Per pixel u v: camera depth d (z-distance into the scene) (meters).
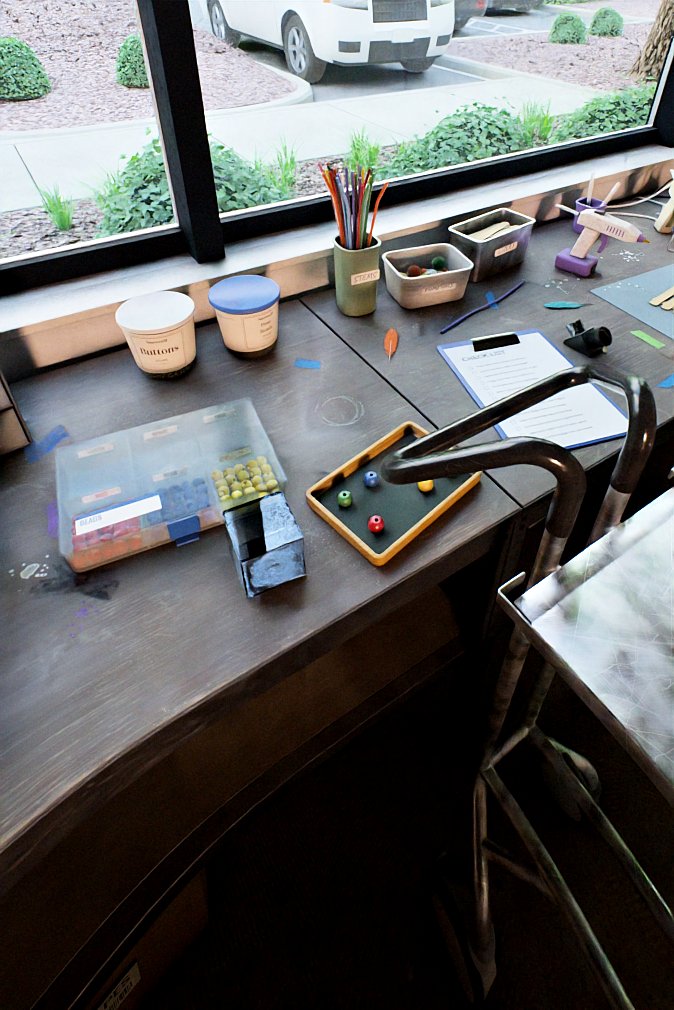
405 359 1.099
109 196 2.480
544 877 0.931
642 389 0.655
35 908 0.792
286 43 7.632
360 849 1.148
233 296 1.049
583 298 1.301
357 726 0.913
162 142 1.127
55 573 0.721
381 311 1.241
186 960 1.076
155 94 1.073
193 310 1.008
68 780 0.557
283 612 0.684
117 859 0.806
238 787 0.850
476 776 1.030
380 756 1.260
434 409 0.983
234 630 0.666
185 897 0.994
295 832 1.164
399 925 1.090
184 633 0.662
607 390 1.034
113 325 1.106
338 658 0.997
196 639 0.656
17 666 0.634
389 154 4.423
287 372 1.060
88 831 0.827
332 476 0.829
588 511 1.264
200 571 0.726
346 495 0.797
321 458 0.886
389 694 0.951
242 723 0.913
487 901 0.978
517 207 1.580
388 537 0.765
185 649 0.647
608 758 1.274
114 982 0.969
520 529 0.861
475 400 1.000
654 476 1.351
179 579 0.717
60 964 0.765
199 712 0.610
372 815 1.183
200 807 0.835
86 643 0.651
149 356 0.996
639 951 1.106
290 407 0.981
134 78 5.924
